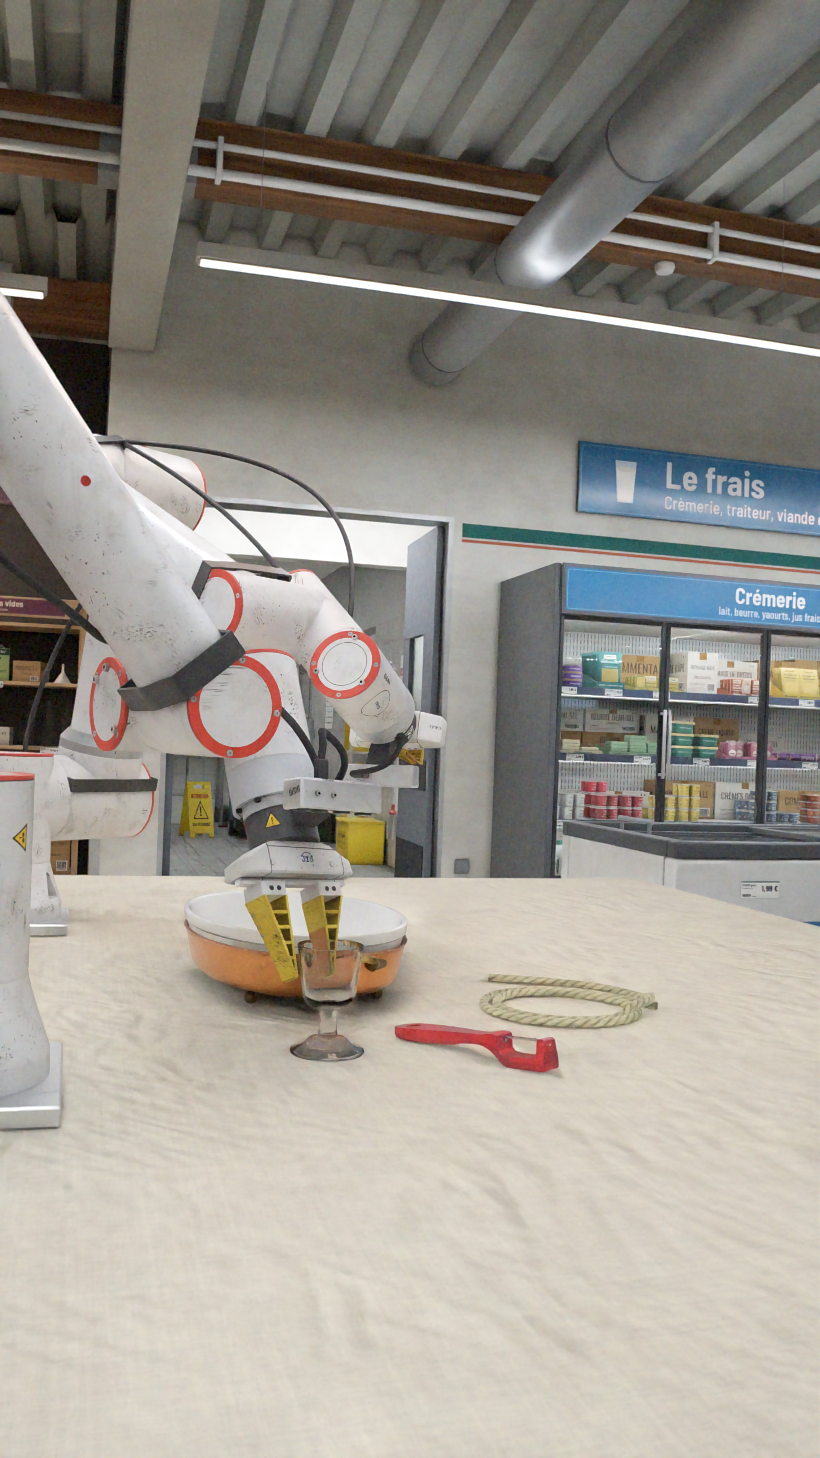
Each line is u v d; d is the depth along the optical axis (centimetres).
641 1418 44.8
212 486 641.3
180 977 125.5
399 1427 43.7
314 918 102.3
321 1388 46.2
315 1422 43.8
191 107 378.7
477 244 654.8
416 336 671.3
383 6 438.7
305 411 654.6
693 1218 65.0
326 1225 62.4
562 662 605.7
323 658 127.3
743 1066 97.6
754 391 729.7
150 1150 72.7
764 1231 63.4
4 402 79.8
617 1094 88.6
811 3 311.2
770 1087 91.6
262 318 647.7
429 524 687.3
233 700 89.5
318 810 97.3
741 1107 86.1
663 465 710.5
